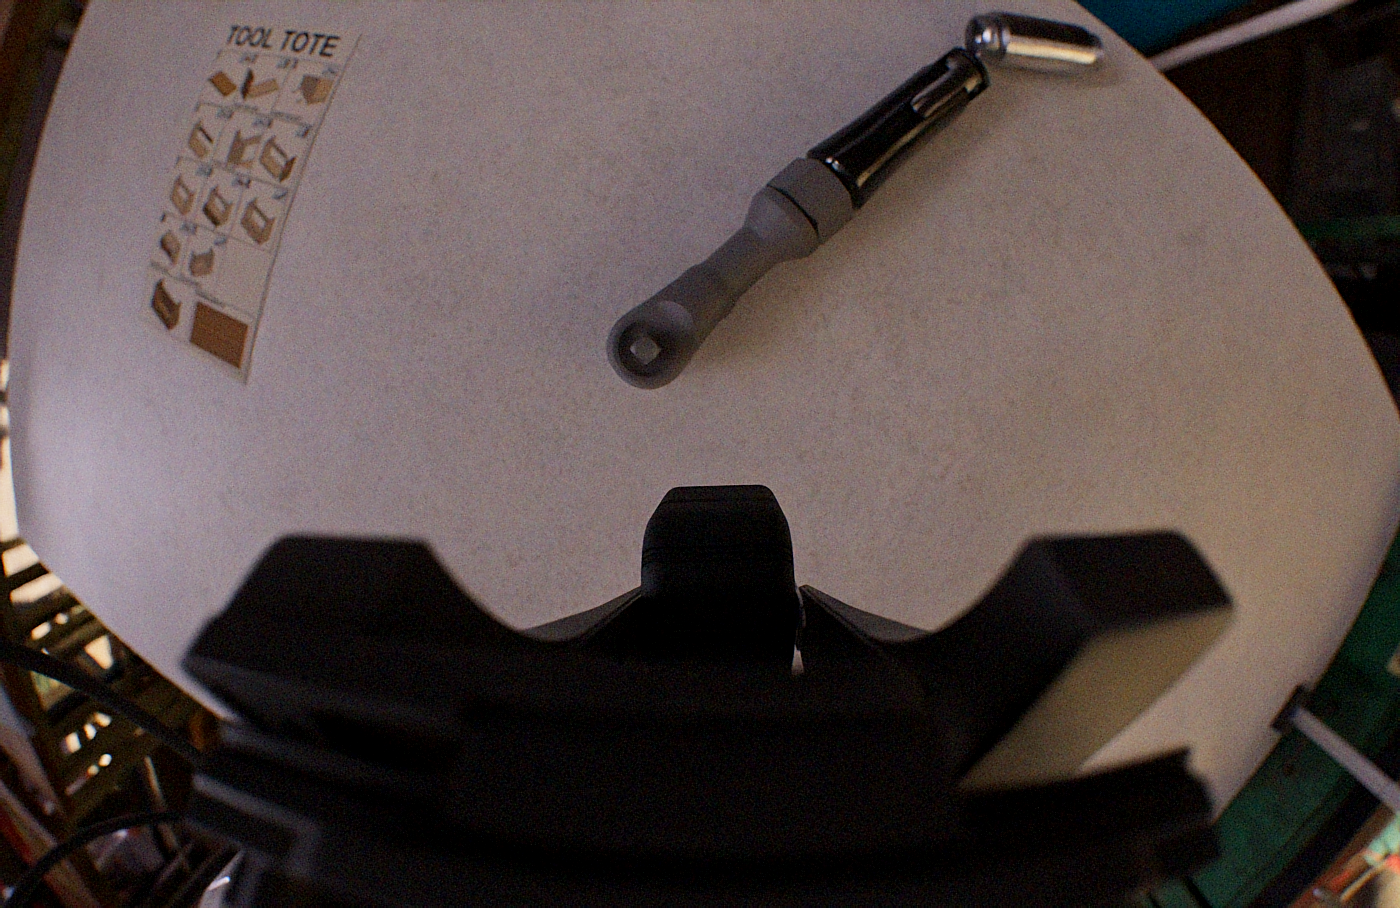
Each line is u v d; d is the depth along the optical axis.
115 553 0.322
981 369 0.260
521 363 0.269
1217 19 0.647
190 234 0.247
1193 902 0.392
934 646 0.056
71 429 0.291
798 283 0.253
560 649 0.076
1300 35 0.585
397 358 0.270
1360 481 0.260
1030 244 0.240
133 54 0.202
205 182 0.238
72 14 0.336
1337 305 0.221
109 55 0.199
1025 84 0.213
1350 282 0.703
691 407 0.273
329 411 0.279
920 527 0.286
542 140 0.236
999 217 0.237
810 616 0.126
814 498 0.284
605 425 0.277
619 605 0.115
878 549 0.291
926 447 0.273
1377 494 0.261
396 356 0.269
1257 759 0.354
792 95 0.226
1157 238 0.230
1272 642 0.308
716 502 0.143
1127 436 0.265
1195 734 0.336
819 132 0.231
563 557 0.298
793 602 0.122
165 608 0.332
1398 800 0.156
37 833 0.425
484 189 0.244
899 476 0.278
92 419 0.287
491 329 0.264
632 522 0.291
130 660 1.121
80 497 0.309
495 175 0.242
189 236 0.248
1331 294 0.220
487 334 0.265
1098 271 0.240
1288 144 0.719
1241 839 0.384
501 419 0.278
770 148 0.234
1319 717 0.340
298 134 0.232
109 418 0.286
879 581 0.296
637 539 0.294
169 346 0.270
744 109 0.229
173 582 0.324
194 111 0.222
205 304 0.261
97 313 0.262
